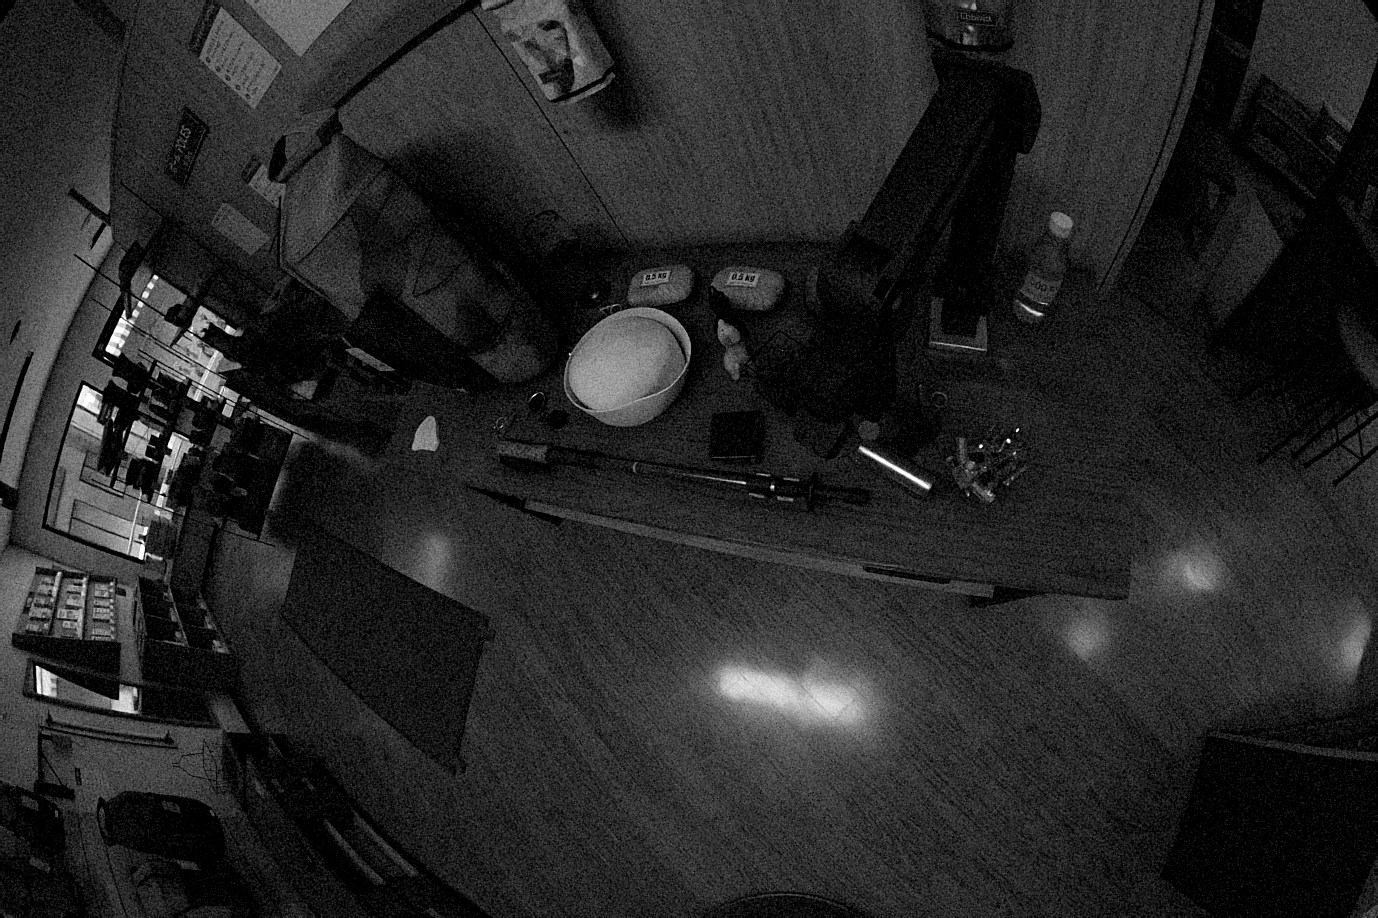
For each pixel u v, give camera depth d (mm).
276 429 2413
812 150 593
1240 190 977
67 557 1532
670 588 1420
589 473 764
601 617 1461
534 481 799
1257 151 827
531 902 1142
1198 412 955
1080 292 573
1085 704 875
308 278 540
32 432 1119
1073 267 594
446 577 1743
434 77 526
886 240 297
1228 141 1039
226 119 510
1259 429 811
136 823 471
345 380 1912
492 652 1550
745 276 741
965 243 440
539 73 434
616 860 1141
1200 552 842
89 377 1732
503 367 801
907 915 814
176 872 454
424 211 575
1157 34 169
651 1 395
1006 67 213
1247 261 687
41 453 1244
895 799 982
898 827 946
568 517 1375
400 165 742
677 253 883
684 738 1238
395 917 893
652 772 1226
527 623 1543
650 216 827
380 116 602
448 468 893
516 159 720
